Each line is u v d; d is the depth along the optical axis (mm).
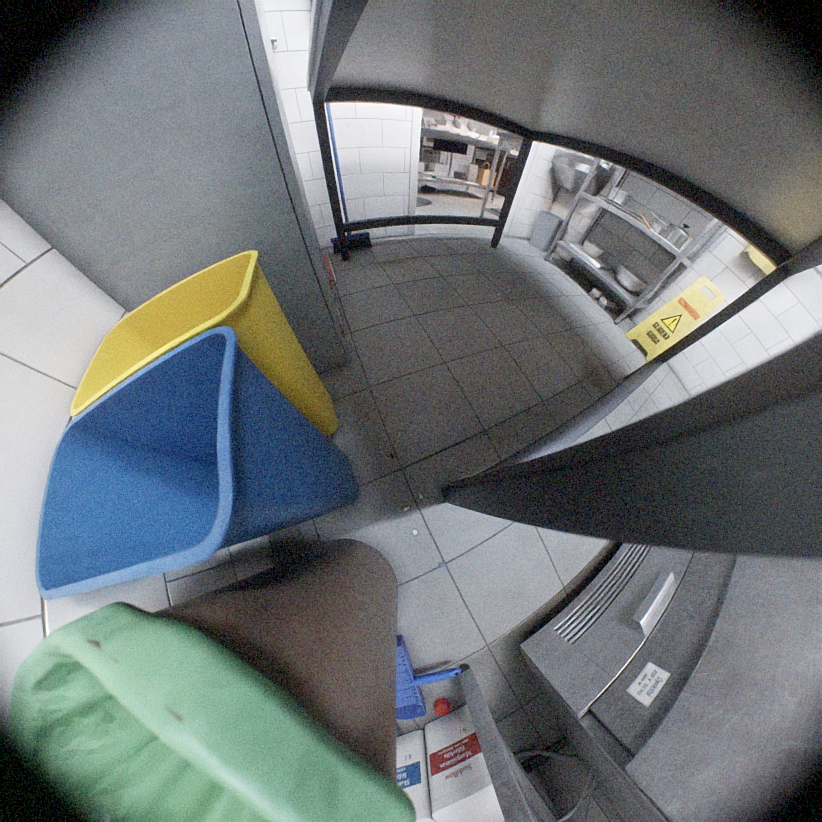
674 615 154
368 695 83
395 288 879
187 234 150
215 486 292
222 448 90
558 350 820
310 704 52
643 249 833
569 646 241
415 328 767
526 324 867
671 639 125
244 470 106
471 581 430
